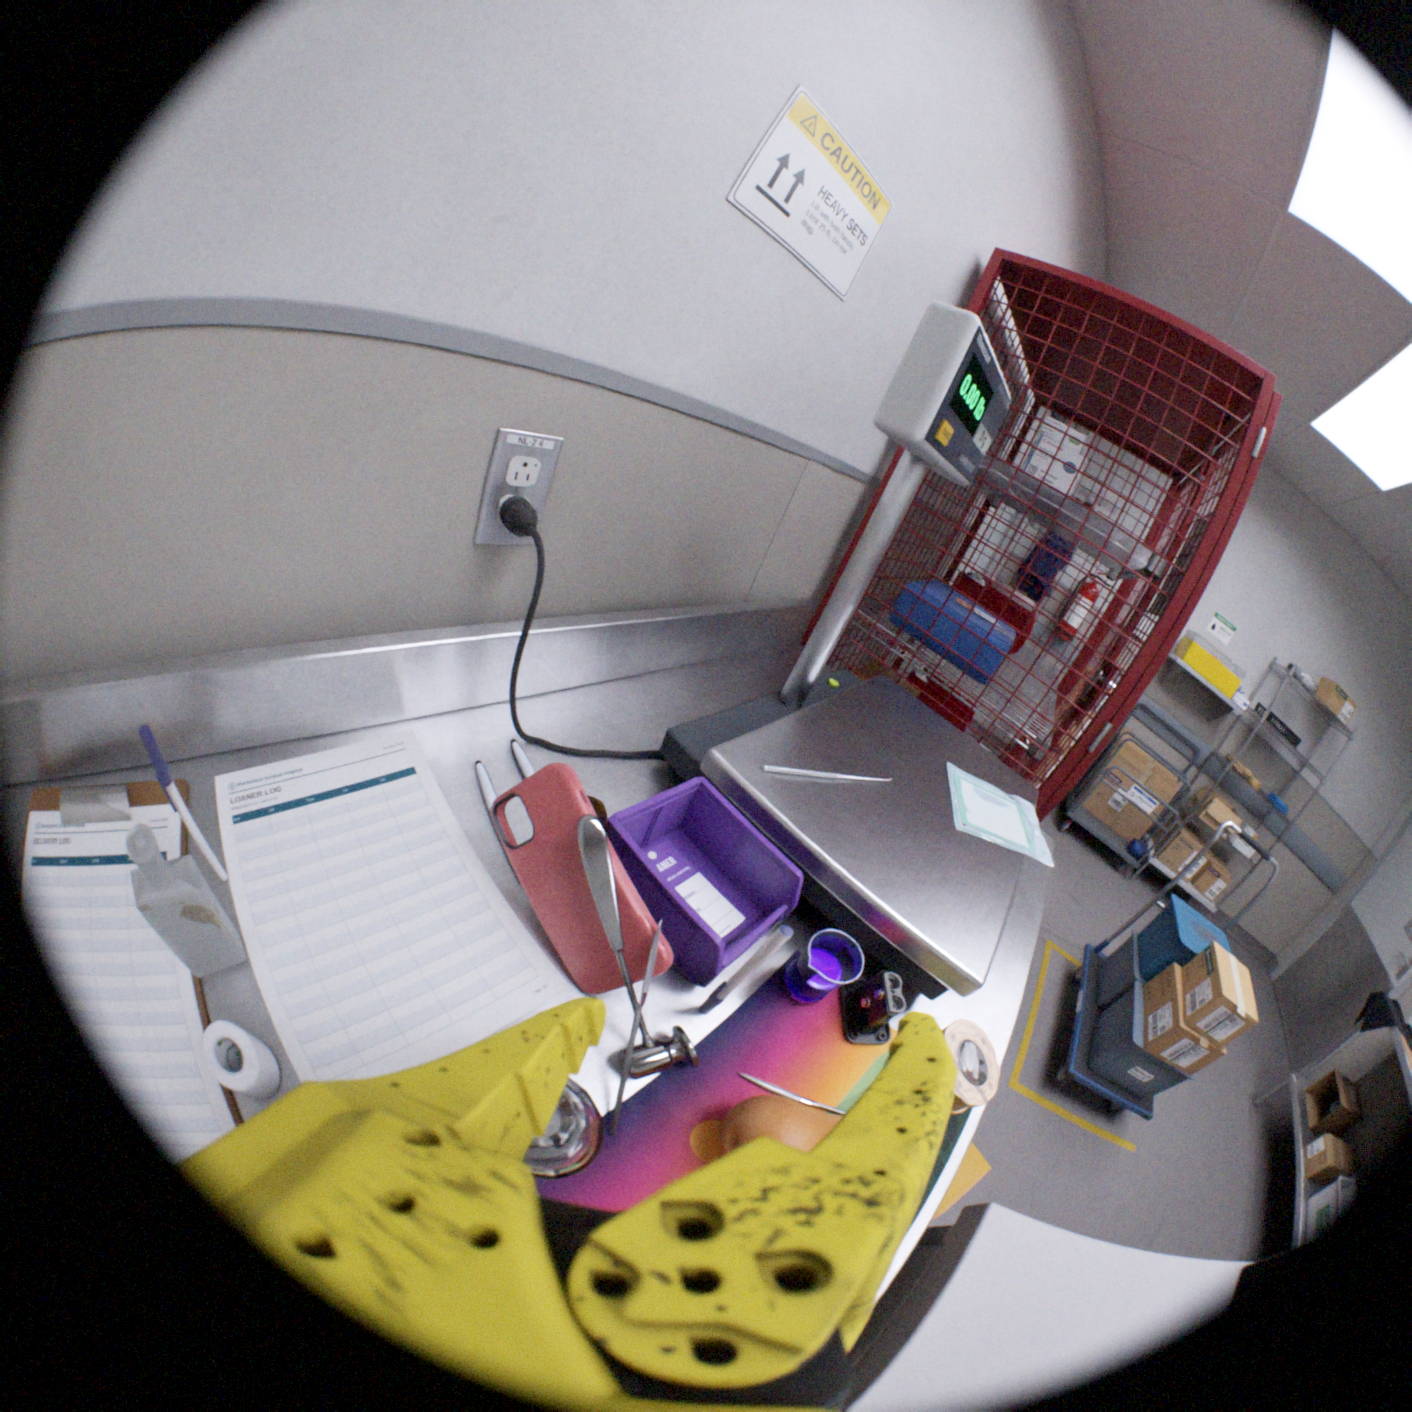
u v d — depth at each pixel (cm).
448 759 35.3
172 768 13.6
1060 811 266.3
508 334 29.8
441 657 36.2
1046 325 86.4
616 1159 14.2
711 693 65.5
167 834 10.0
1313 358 80.2
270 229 9.1
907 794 49.1
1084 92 51.4
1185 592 57.9
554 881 26.1
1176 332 52.3
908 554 132.7
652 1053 20.7
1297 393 105.8
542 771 27.9
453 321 25.5
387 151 12.1
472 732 39.4
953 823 47.4
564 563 48.6
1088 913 179.2
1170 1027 68.6
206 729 17.1
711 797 38.7
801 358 57.1
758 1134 15.8
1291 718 178.1
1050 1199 46.3
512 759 39.5
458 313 25.4
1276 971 145.5
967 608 101.4
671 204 31.4
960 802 51.2
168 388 8.4
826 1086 23.7
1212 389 60.5
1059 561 263.0
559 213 25.5
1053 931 161.4
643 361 41.3
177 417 10.1
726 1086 21.8
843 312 56.8
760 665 79.1
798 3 18.2
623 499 50.1
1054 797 73.0
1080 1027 98.4
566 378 36.4
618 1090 17.7
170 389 8.6
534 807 27.4
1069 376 106.3
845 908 36.6
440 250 20.9
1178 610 58.9
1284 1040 89.1
